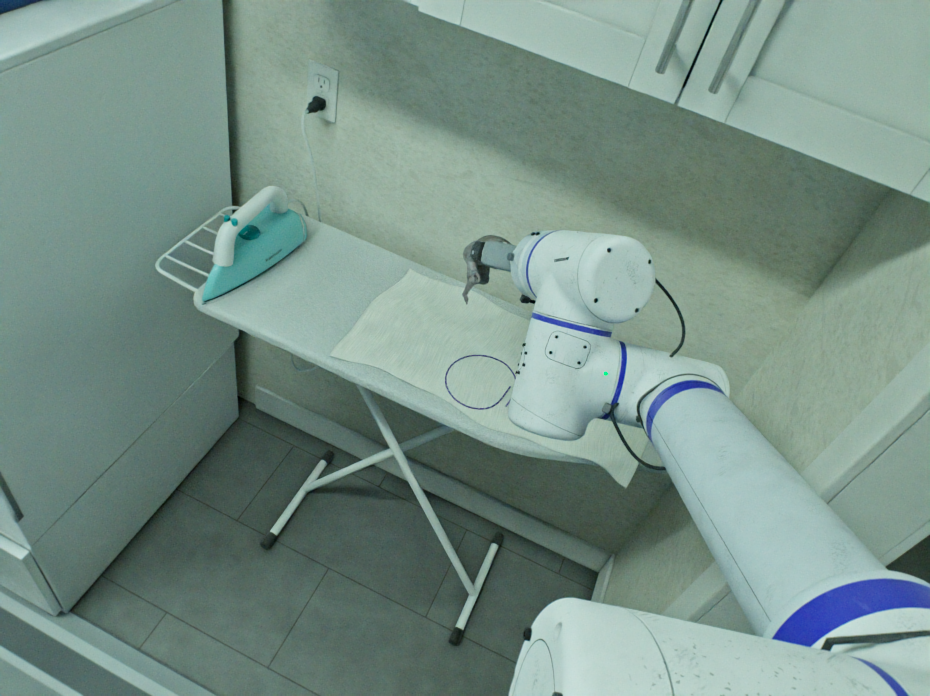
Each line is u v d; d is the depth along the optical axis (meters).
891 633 0.347
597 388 0.801
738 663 0.280
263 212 1.398
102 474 1.573
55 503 1.443
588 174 1.272
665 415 0.721
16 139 0.989
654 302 1.390
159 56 1.191
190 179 1.424
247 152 1.565
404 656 1.769
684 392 0.732
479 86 1.247
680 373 0.782
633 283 0.766
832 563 0.432
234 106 1.497
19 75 0.950
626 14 0.785
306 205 1.596
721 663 0.278
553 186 1.316
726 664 0.278
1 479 1.255
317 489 2.057
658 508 1.715
